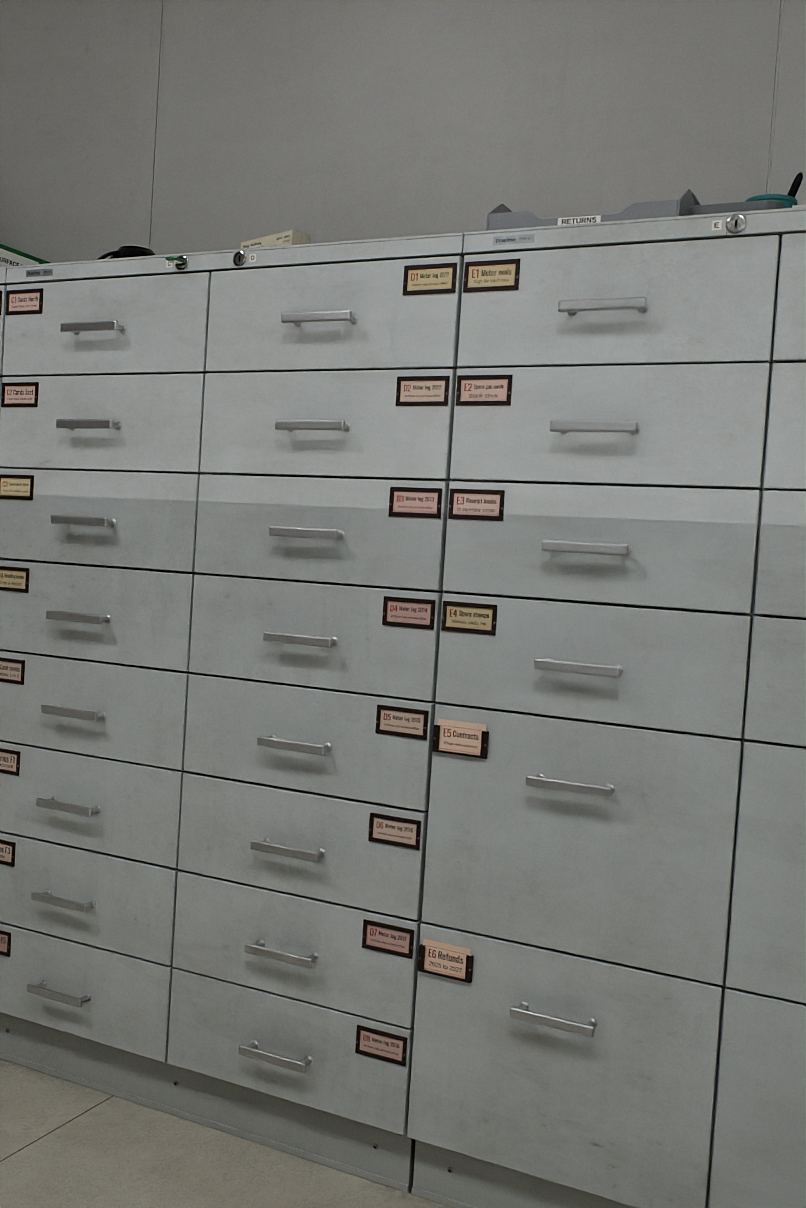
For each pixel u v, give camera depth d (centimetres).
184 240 233.7
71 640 194.5
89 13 244.1
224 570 180.7
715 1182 148.0
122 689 189.8
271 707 177.1
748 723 145.7
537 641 158.0
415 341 165.8
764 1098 145.3
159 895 186.8
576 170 197.5
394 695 167.7
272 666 176.9
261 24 225.2
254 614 178.3
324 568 172.7
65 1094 194.5
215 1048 182.2
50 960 197.1
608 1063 154.1
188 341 183.3
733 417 146.2
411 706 166.5
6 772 200.9
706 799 148.1
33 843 198.6
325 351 172.3
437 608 164.7
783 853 144.0
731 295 146.2
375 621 169.0
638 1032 152.3
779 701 144.1
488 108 204.5
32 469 198.1
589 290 154.4
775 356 143.9
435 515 164.3
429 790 166.8
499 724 160.6
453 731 163.4
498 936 160.9
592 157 196.2
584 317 154.7
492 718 161.0
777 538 144.0
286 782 176.0
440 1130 165.1
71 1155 175.3
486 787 161.5
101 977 192.3
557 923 157.1
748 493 145.5
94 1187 167.0
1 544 201.3
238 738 179.8
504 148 203.2
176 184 234.5
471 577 162.2
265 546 177.3
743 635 145.9
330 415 172.0
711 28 187.3
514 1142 160.1
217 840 181.7
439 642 164.6
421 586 165.7
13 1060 205.0
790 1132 143.9
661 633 150.5
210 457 181.7
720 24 186.6
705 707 148.1
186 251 233.5
